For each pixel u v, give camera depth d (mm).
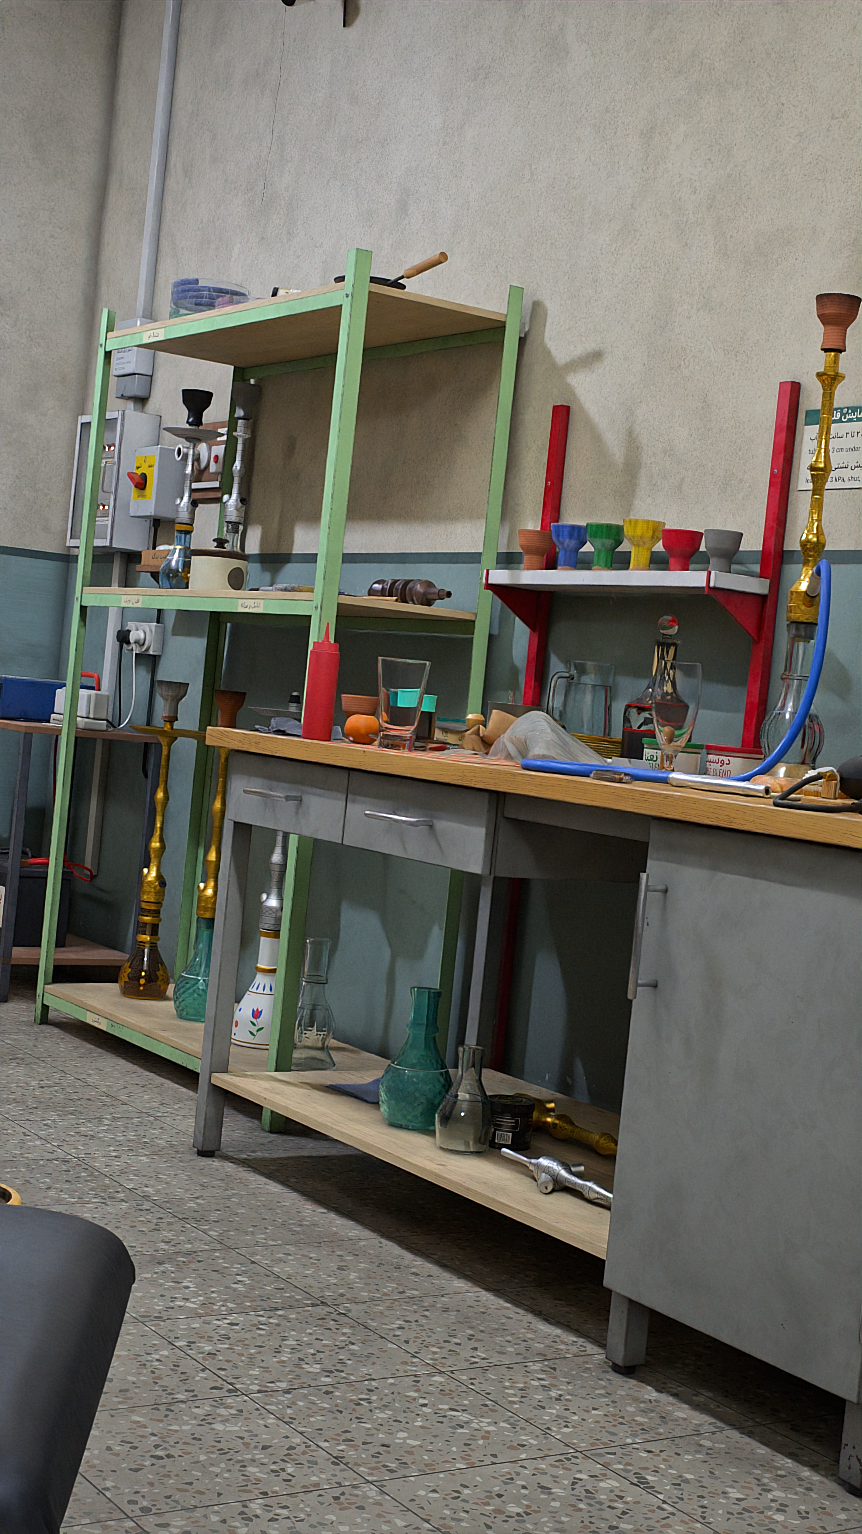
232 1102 4419
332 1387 2677
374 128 4937
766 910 2637
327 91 5137
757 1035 2635
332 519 4120
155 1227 3362
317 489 5046
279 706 5128
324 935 4878
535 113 4392
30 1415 938
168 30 5852
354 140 5011
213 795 5384
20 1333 1034
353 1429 2532
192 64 5778
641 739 3615
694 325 3915
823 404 3355
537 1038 4169
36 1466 902
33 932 5631
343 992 4791
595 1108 3908
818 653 3145
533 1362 2863
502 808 3163
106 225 6188
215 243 5587
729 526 3795
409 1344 2887
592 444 4151
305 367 5054
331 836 3531
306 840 4146
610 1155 3501
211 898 4799
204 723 5340
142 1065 4732
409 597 4376
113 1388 2591
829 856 2551
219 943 3875
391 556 4746
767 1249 2594
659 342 3998
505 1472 2440
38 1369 994
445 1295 3143
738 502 3779
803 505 3638
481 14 4589
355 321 4113
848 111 3611
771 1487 2479
